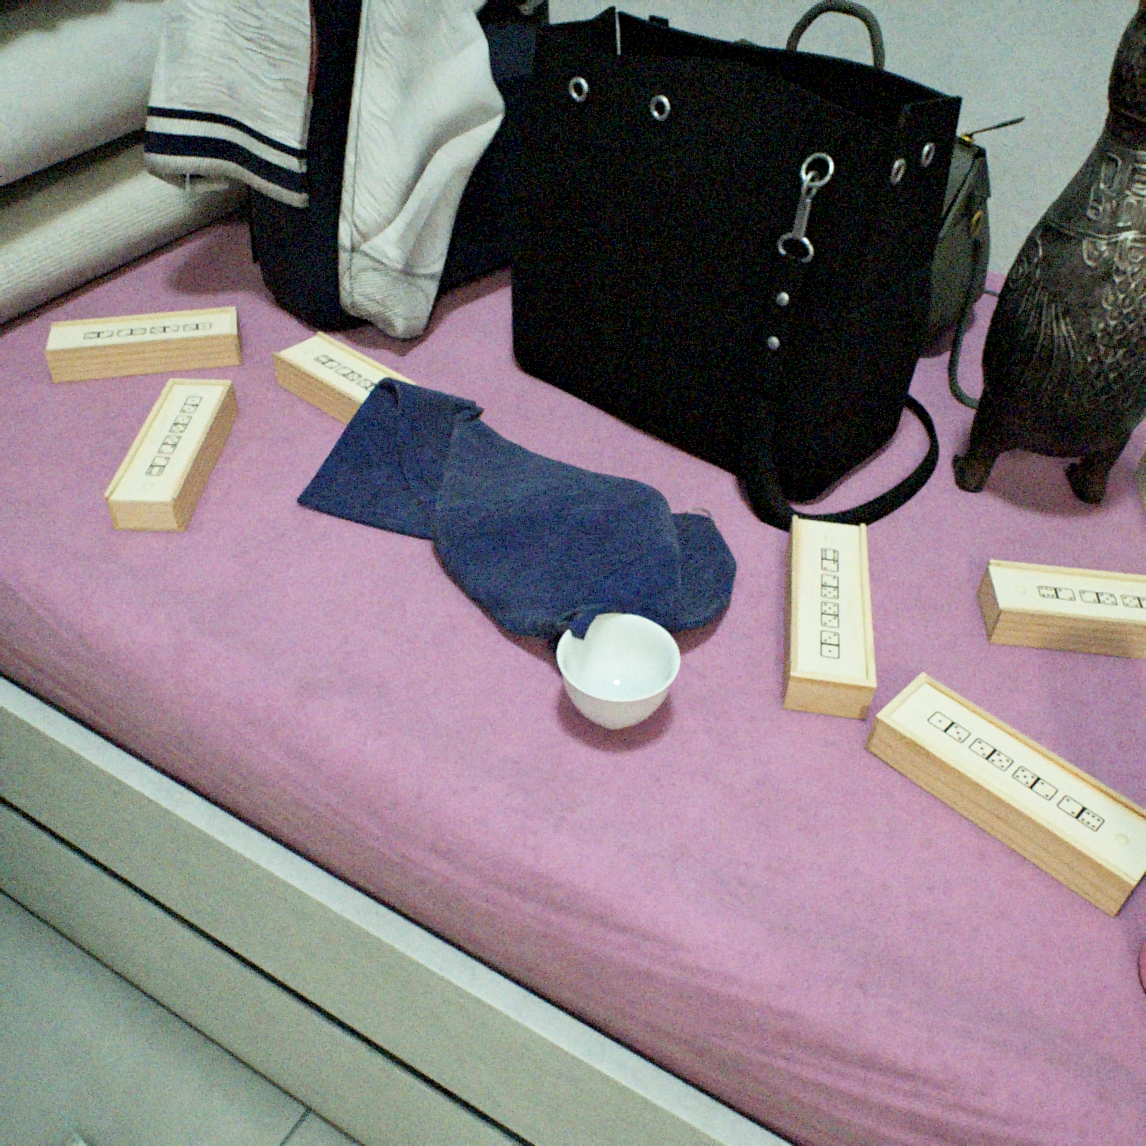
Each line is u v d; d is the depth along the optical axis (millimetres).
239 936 767
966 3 1066
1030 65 1067
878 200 669
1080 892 563
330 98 843
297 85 816
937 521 803
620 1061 582
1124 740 647
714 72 730
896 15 1105
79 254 983
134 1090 955
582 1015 607
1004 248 1181
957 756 598
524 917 577
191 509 774
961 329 973
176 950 873
